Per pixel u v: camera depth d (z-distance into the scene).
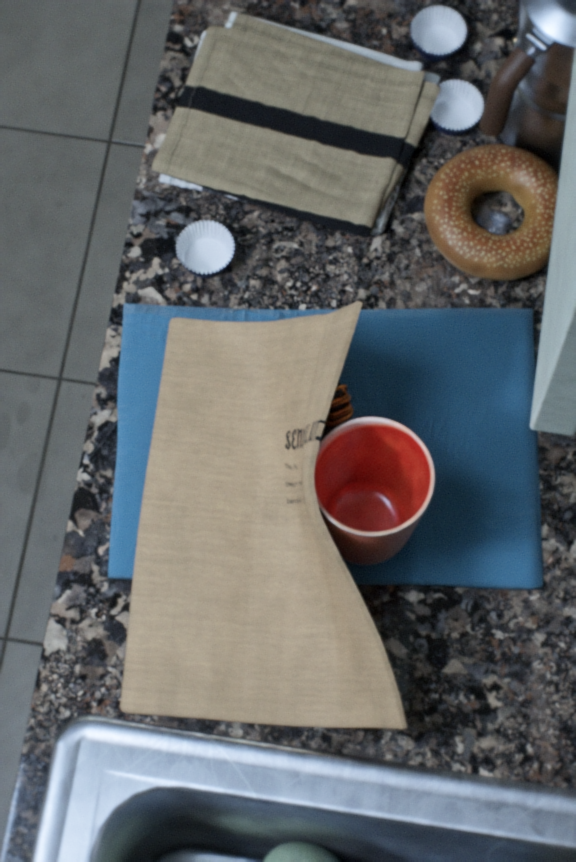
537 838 1.264
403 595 1.321
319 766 1.278
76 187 2.425
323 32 1.471
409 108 1.425
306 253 1.408
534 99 1.364
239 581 1.319
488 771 1.281
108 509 1.341
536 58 1.319
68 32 2.500
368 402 1.366
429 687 1.300
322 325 1.311
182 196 1.423
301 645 1.300
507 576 1.324
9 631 2.232
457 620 1.316
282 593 1.314
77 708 1.294
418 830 1.276
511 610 1.318
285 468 1.331
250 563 1.323
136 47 2.493
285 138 1.421
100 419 1.364
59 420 2.319
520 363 1.376
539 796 1.272
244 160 1.415
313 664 1.295
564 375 0.719
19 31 2.500
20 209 2.414
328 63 1.443
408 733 1.289
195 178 1.406
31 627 2.233
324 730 1.290
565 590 1.323
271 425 1.348
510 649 1.309
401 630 1.313
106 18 2.508
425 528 1.335
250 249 1.409
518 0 1.481
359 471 1.318
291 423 1.326
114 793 1.272
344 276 1.402
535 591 1.323
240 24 1.456
